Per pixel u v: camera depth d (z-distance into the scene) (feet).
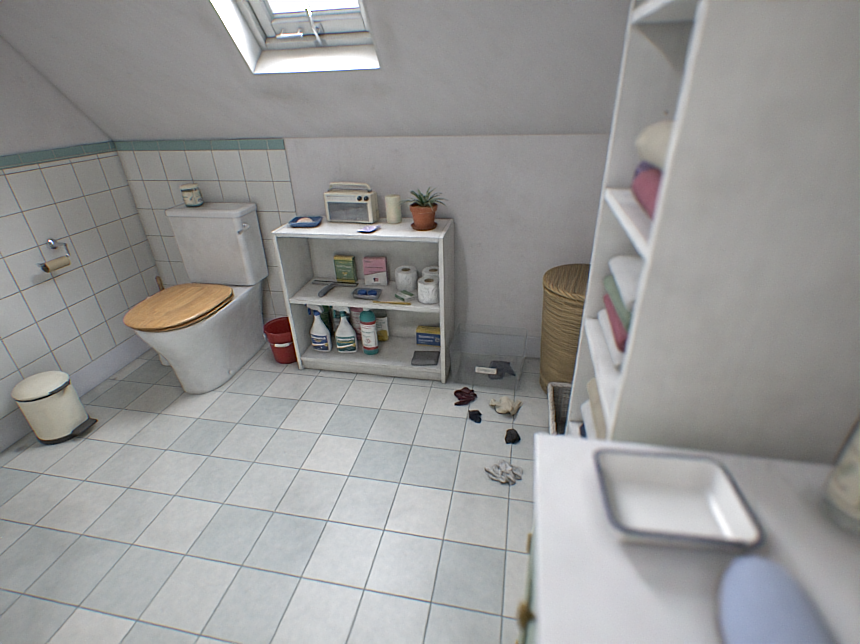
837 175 1.667
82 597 4.243
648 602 1.559
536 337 7.501
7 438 6.099
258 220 7.509
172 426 6.400
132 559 4.576
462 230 6.901
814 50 1.511
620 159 3.072
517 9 4.555
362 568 4.413
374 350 7.417
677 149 1.731
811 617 1.343
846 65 1.513
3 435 6.048
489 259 7.036
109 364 7.566
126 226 7.704
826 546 1.723
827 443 2.200
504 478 5.273
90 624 4.022
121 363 7.797
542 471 2.100
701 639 1.451
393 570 4.384
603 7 4.426
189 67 5.786
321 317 7.840
